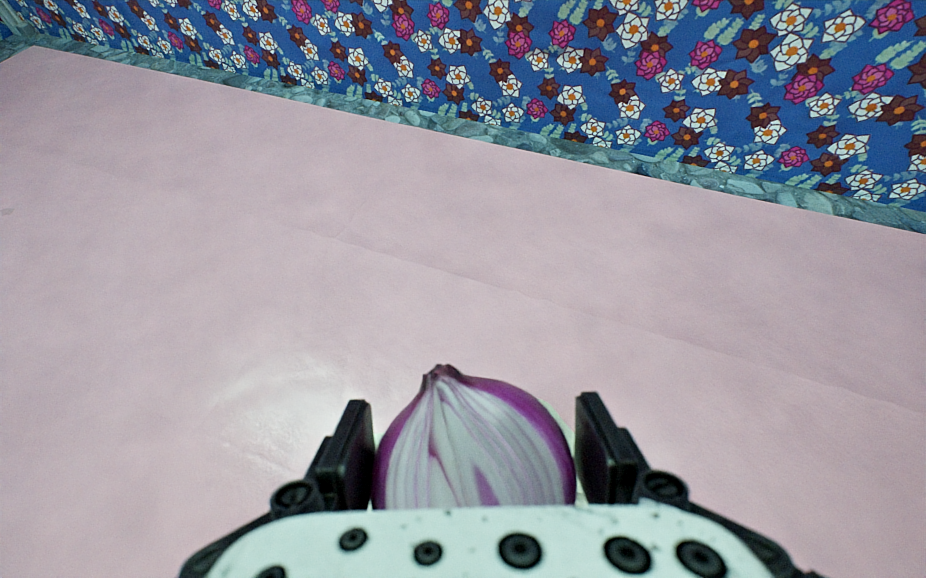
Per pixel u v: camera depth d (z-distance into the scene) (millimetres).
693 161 554
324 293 453
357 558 78
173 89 698
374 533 83
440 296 447
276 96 680
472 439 150
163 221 522
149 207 537
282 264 477
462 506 151
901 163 472
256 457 357
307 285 459
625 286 448
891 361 392
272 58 676
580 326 421
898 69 414
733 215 503
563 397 380
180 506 337
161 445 365
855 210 504
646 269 460
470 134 609
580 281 453
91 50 786
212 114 653
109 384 398
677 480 114
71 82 720
